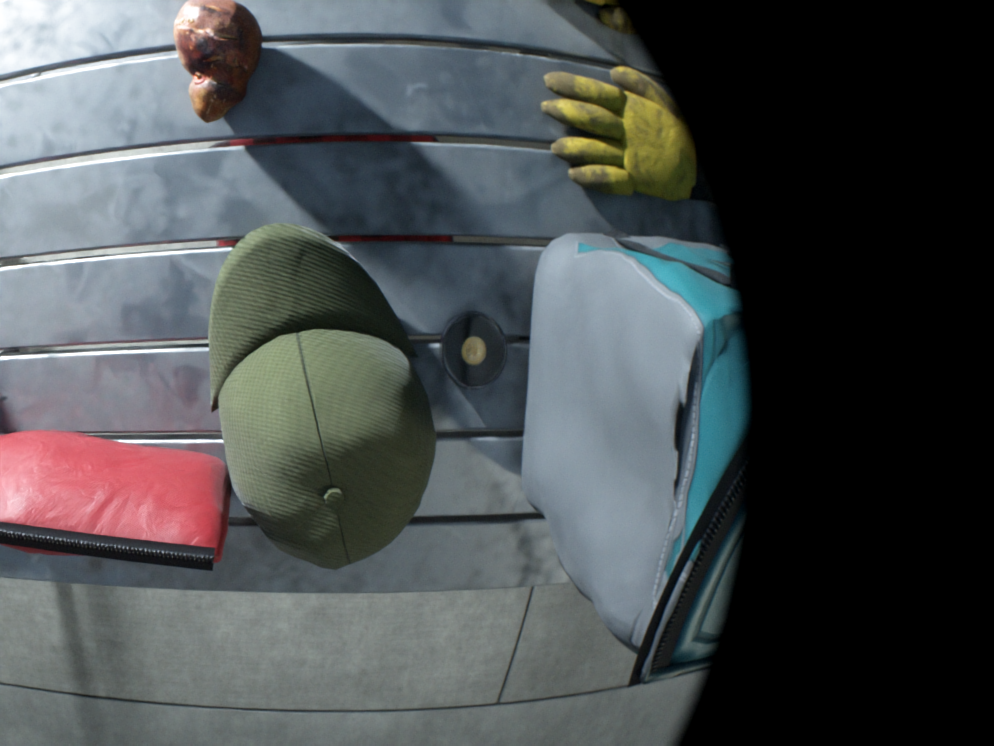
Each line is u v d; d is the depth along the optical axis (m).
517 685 1.064
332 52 0.348
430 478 0.421
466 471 0.407
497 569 0.417
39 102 0.436
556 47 0.270
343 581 0.475
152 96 0.407
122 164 0.432
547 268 0.309
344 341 0.378
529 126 0.306
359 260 0.393
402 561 0.450
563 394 0.302
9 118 0.449
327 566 0.407
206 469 0.453
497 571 0.418
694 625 0.160
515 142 0.770
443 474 0.416
